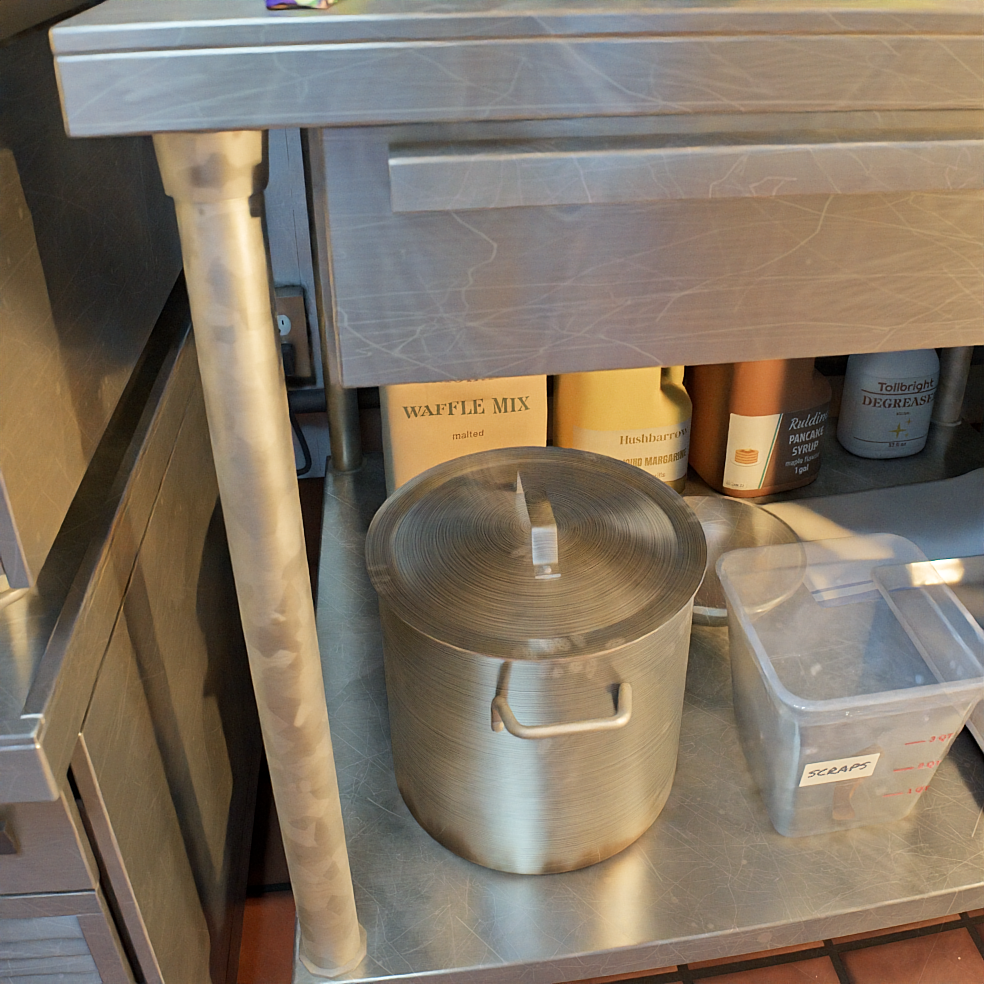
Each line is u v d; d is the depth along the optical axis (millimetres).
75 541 574
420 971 675
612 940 696
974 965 901
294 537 523
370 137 423
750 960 920
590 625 668
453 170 408
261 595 525
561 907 722
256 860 1023
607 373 1100
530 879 744
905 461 1286
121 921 666
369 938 698
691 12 398
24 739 432
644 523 767
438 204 413
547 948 691
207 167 421
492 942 696
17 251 460
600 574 706
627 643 650
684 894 730
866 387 1252
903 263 485
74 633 496
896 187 439
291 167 1244
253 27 377
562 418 1170
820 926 715
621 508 781
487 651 643
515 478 821
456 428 1058
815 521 1158
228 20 375
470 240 449
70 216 541
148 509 661
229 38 377
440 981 678
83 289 557
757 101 417
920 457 1295
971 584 1046
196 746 743
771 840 772
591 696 667
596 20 394
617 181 420
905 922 732
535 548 707
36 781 443
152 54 376
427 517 776
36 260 484
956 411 1365
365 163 428
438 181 409
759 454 1180
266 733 576
